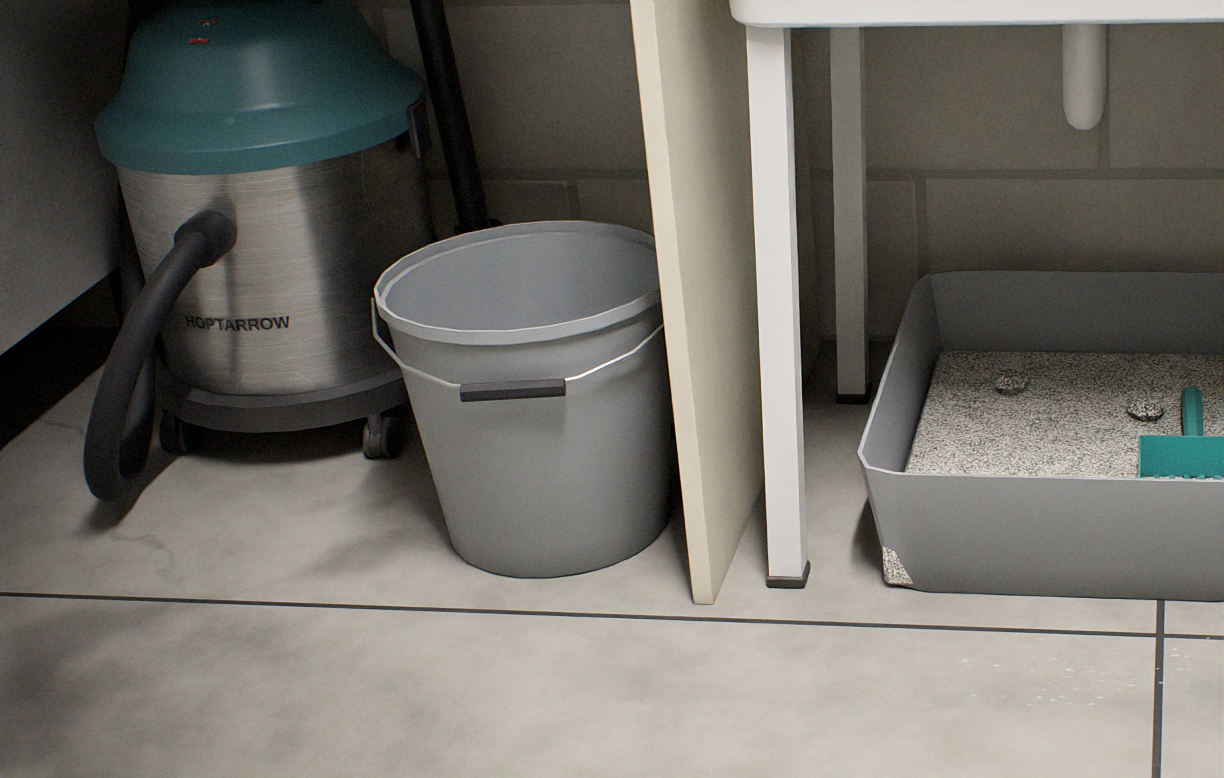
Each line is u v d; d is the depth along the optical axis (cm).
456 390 171.8
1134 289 208.3
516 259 191.9
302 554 188.1
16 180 199.9
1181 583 171.0
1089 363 207.8
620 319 170.7
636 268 189.0
